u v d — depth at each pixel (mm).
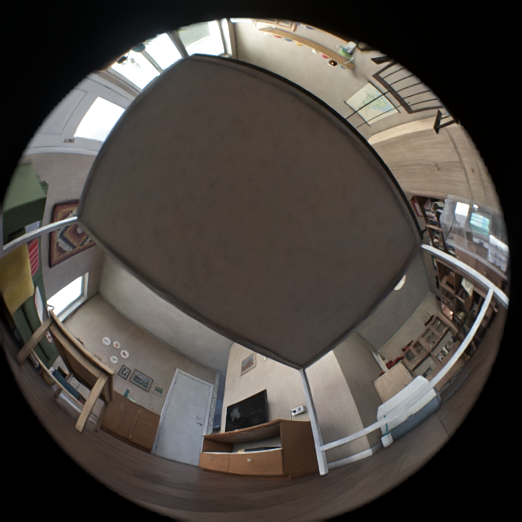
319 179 593
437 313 2176
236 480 440
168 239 697
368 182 577
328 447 430
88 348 1783
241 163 573
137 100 340
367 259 736
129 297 2811
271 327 895
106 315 2606
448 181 512
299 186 610
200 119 474
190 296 815
